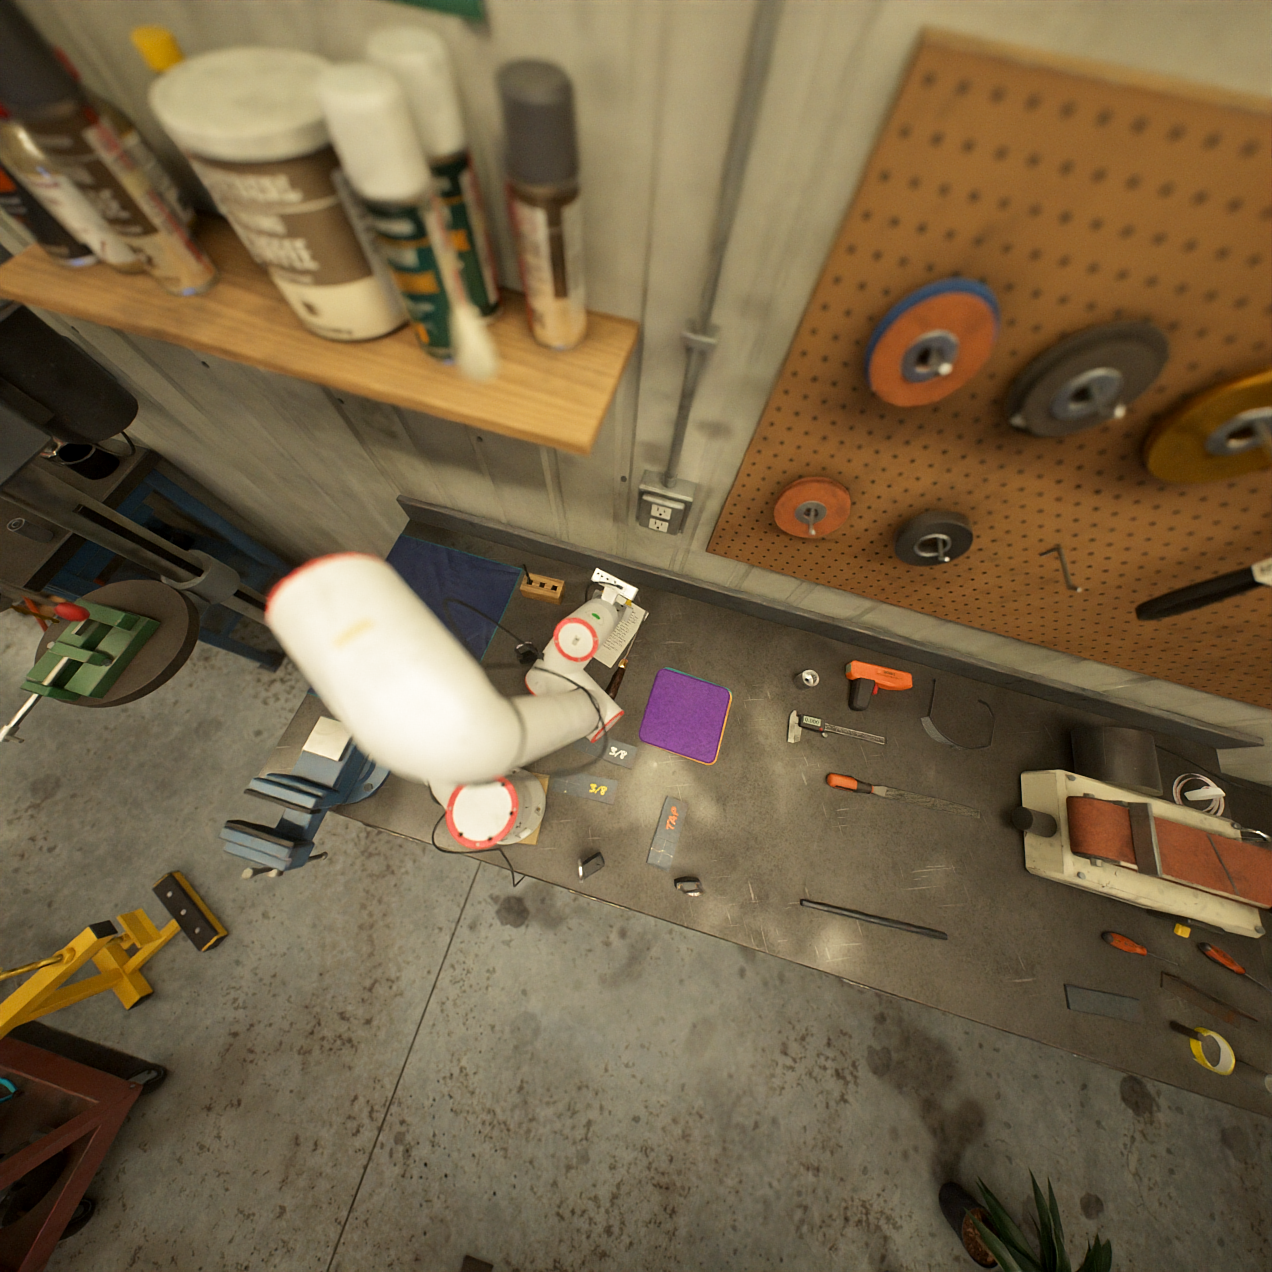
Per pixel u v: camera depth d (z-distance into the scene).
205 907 1.521
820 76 0.330
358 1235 1.260
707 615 1.069
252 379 0.844
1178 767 0.997
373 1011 1.449
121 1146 1.299
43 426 0.754
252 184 0.353
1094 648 0.825
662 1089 1.419
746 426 0.622
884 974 0.815
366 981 1.478
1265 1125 1.476
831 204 0.386
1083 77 0.281
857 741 0.975
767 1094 1.430
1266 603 0.618
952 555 0.647
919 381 0.440
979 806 0.939
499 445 0.814
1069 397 0.420
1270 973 0.994
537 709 0.467
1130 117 0.290
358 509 1.247
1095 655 0.844
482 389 0.471
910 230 0.370
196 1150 1.305
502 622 1.031
